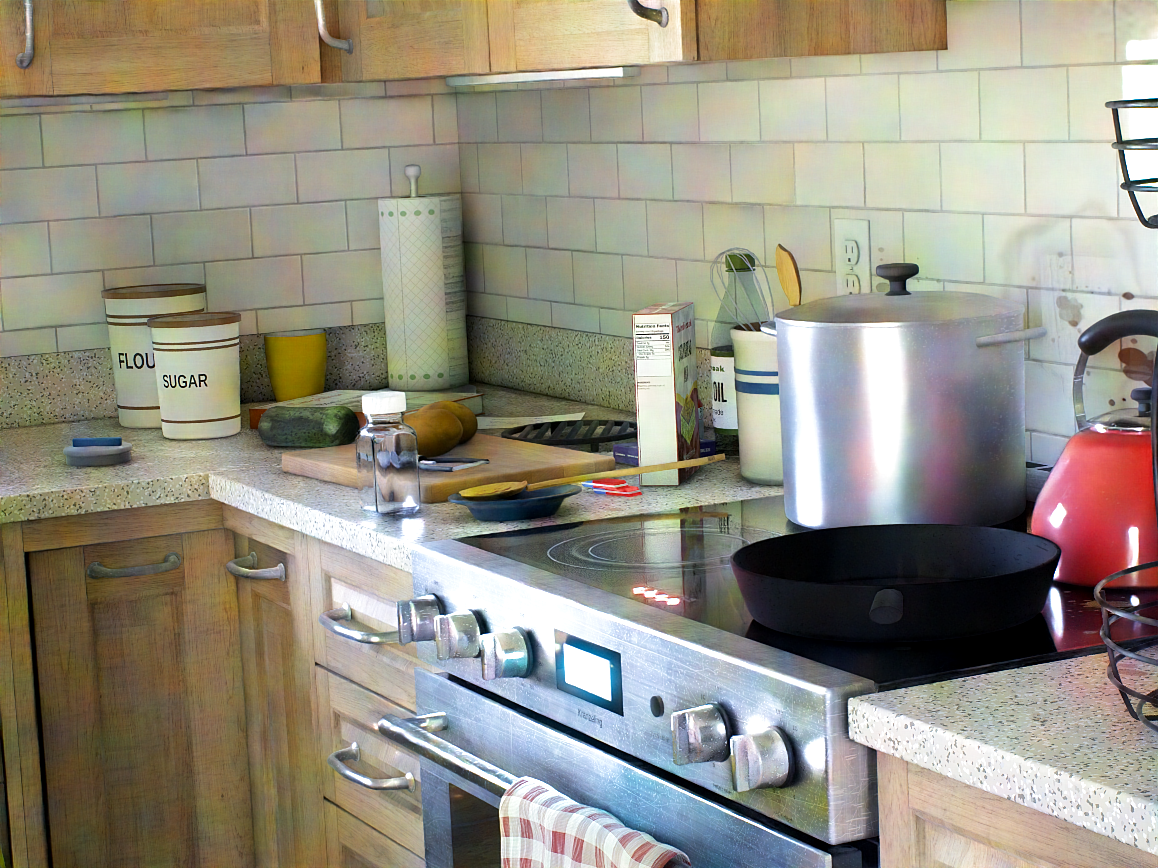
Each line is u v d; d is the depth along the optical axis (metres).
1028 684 1.838
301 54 3.421
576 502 2.732
